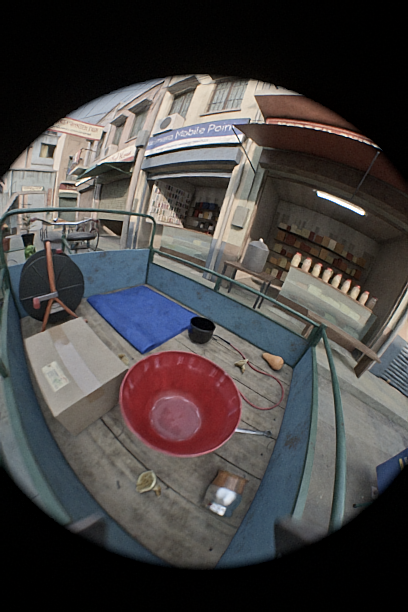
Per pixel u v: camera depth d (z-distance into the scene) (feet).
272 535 0.350
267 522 0.464
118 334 2.105
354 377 5.311
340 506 0.249
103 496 0.593
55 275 1.430
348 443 2.904
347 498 1.499
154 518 0.572
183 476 0.913
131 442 1.041
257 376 2.136
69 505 0.293
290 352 2.437
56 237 17.535
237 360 2.331
